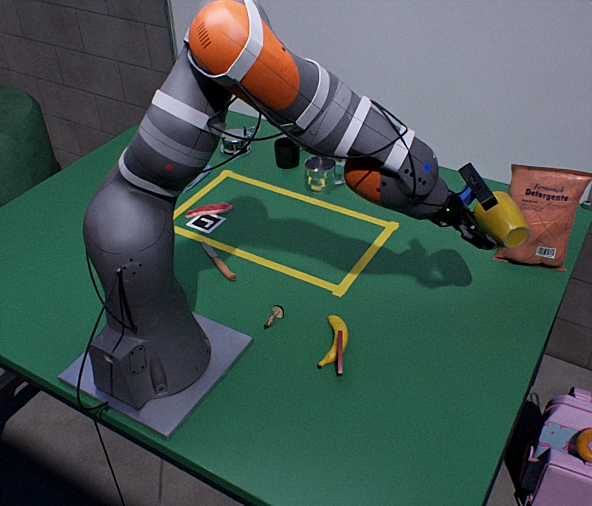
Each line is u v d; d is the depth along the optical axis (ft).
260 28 3.199
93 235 3.763
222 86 3.343
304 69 3.394
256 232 6.067
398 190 3.819
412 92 6.632
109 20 8.936
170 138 3.508
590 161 6.069
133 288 3.859
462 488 3.963
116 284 3.836
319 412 4.429
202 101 3.548
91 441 7.307
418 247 5.850
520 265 5.628
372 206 6.376
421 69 6.439
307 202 6.449
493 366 4.729
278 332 5.035
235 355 4.776
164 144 3.529
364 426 4.333
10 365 4.903
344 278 5.527
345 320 5.128
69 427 7.461
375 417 4.389
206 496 6.751
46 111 10.878
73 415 7.594
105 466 7.050
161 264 3.867
